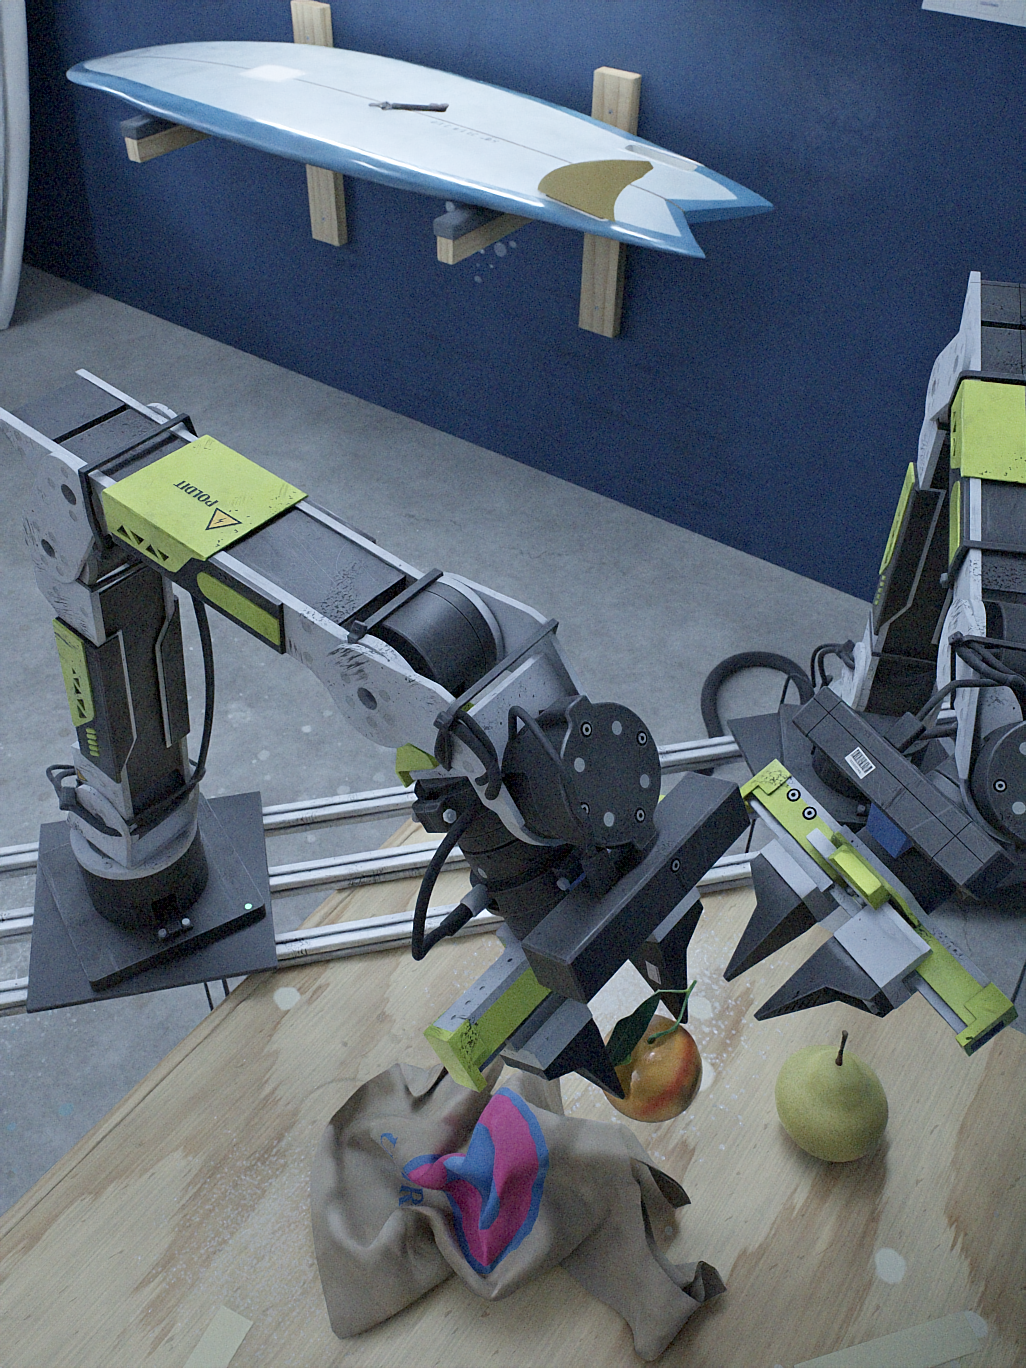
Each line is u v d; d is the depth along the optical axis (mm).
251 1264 796
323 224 3070
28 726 2421
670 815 550
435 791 566
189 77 2529
